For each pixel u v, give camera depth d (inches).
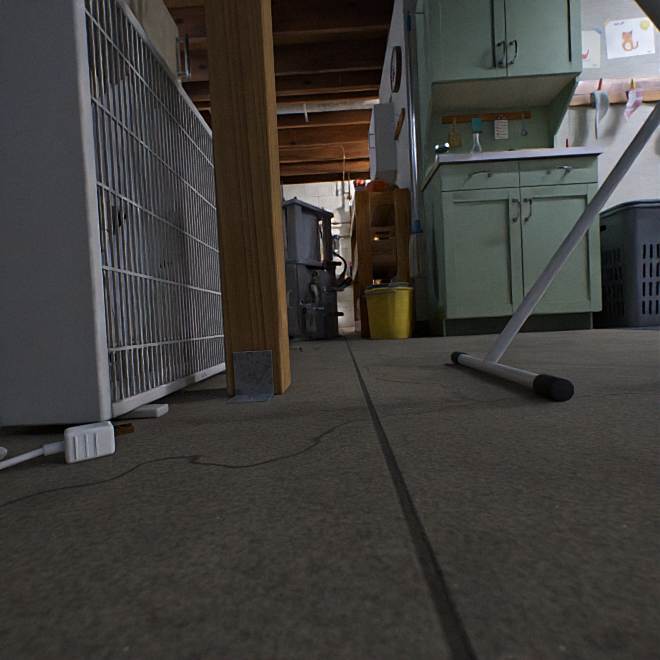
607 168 83.26
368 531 7.22
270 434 13.88
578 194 69.13
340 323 211.94
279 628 5.03
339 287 87.84
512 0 71.63
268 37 22.47
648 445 10.93
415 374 26.60
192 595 5.73
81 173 14.65
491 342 52.13
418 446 11.81
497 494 8.43
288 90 125.58
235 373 21.40
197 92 126.19
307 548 6.77
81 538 7.48
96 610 5.52
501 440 11.98
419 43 80.85
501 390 19.67
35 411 14.97
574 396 17.51
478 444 11.72
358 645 4.70
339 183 209.69
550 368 26.27
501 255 70.08
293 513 8.04
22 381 14.95
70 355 14.87
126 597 5.76
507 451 11.01
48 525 8.05
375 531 7.21
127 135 17.98
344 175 214.17
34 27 14.53
